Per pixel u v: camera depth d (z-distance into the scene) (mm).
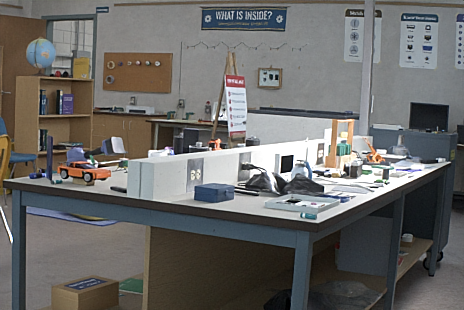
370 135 4696
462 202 7458
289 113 4978
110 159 9216
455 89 7391
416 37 7558
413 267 4689
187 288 2636
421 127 7423
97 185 2565
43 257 4616
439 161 4261
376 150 4684
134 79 9535
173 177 2372
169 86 9261
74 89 7726
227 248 2900
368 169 3592
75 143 7544
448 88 7432
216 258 2821
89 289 2728
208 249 2750
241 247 3022
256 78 8647
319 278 3409
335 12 8030
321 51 8175
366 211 2631
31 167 6996
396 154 4304
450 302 3849
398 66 7709
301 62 8321
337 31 8044
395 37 7689
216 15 8824
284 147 3220
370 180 3098
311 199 2393
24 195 2595
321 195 2469
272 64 8518
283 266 3500
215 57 8909
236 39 8732
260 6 8498
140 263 4576
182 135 3583
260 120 5100
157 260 2422
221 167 2676
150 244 2371
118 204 2346
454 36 7328
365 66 4524
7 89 9802
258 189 2614
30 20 9977
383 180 2975
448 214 4708
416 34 7554
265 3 8468
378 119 7900
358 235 3519
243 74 8733
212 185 2341
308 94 8317
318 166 3621
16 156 6615
